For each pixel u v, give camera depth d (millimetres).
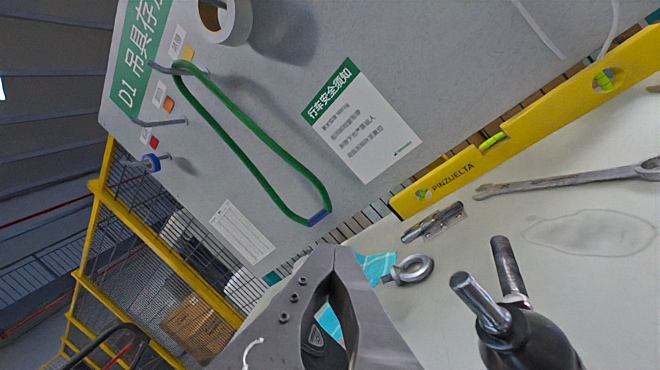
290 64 527
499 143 401
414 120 487
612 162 248
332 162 593
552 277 203
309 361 237
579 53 365
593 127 308
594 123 313
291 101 563
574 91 336
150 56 651
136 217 1277
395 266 343
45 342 6067
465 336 218
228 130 665
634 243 180
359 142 547
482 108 438
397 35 436
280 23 498
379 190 581
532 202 285
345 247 137
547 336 138
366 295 109
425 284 308
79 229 8723
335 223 672
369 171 569
